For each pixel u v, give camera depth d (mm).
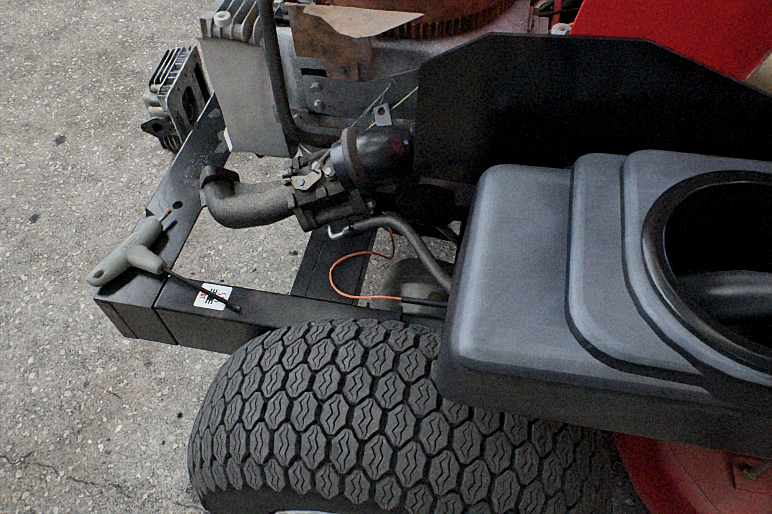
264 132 653
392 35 528
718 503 634
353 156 491
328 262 687
